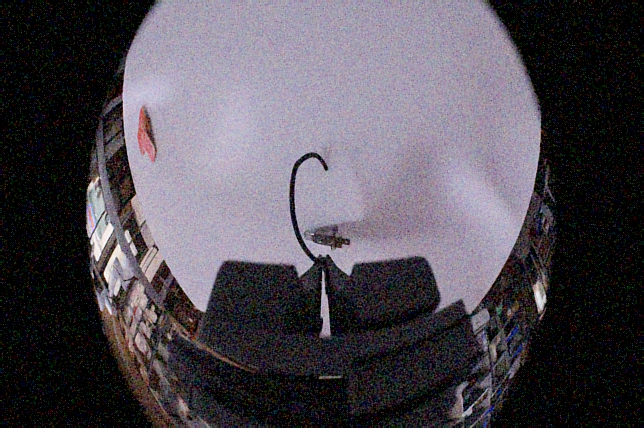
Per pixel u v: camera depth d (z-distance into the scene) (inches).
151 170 5.39
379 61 3.23
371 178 5.07
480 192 4.47
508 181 3.55
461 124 3.46
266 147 4.84
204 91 3.71
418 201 5.26
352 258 6.97
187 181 5.69
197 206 6.40
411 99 3.60
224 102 4.02
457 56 2.25
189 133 4.49
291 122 4.41
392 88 3.57
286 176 5.32
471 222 5.34
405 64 3.10
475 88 2.51
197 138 4.63
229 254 7.88
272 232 6.64
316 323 2.90
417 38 2.52
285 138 4.67
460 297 9.04
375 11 2.39
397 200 5.35
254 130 4.56
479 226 5.37
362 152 4.68
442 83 3.02
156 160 5.05
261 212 6.17
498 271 7.52
